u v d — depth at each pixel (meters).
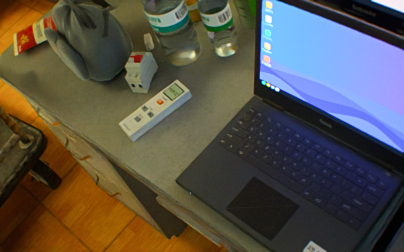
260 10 0.833
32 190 2.035
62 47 1.100
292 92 0.876
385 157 0.778
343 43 0.731
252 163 0.876
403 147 0.737
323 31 0.750
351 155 0.821
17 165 1.733
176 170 0.941
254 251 0.797
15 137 1.726
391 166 0.777
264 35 0.857
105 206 1.871
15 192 2.059
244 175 0.868
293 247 0.762
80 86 1.170
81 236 1.825
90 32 1.046
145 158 0.982
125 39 1.096
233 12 1.154
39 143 1.767
